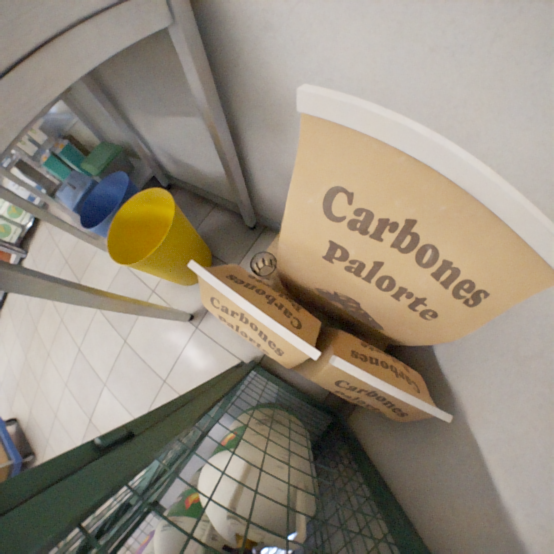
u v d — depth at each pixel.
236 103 0.344
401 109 0.200
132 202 0.579
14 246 0.981
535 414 0.124
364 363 0.324
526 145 0.118
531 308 0.198
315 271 0.342
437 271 0.208
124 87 0.381
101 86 0.397
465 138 0.172
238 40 0.193
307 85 0.140
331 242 0.262
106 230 0.608
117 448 0.118
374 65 0.161
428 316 0.250
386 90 0.186
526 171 0.139
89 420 0.764
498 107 0.111
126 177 0.644
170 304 0.884
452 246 0.182
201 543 0.086
